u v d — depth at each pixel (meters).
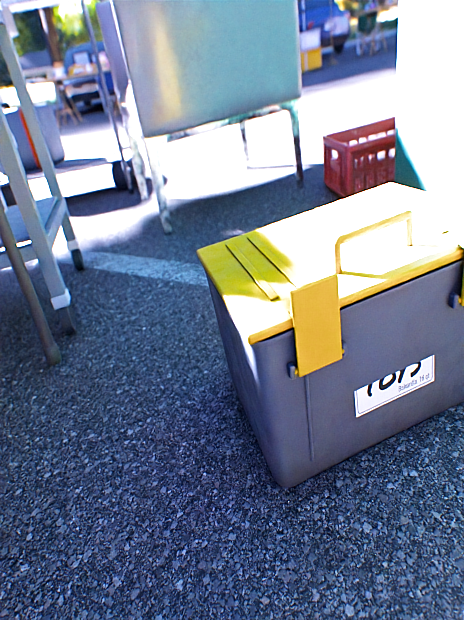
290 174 2.003
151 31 1.353
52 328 1.083
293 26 1.530
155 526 0.539
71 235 1.369
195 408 0.712
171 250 1.418
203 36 1.417
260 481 0.563
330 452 0.544
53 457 0.684
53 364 0.924
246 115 1.575
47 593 0.499
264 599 0.443
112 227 1.807
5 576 0.528
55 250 1.667
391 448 0.569
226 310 0.547
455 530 0.467
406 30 0.959
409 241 0.523
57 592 0.497
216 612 0.442
